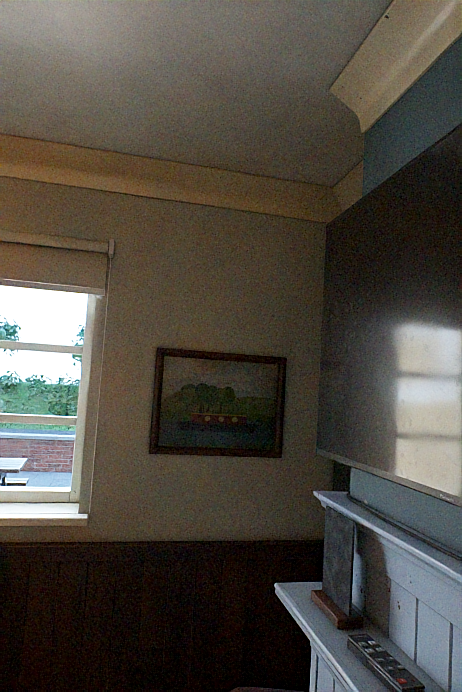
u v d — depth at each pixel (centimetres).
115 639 172.8
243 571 184.5
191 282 192.7
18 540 172.5
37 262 178.6
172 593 178.2
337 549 111.2
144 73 131.9
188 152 175.3
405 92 115.5
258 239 200.1
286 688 185.2
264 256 200.2
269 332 198.5
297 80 130.8
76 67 131.1
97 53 125.0
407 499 102.1
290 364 199.6
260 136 161.1
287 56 121.7
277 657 185.2
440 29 100.5
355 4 104.1
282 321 200.0
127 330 185.9
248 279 198.0
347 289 120.7
